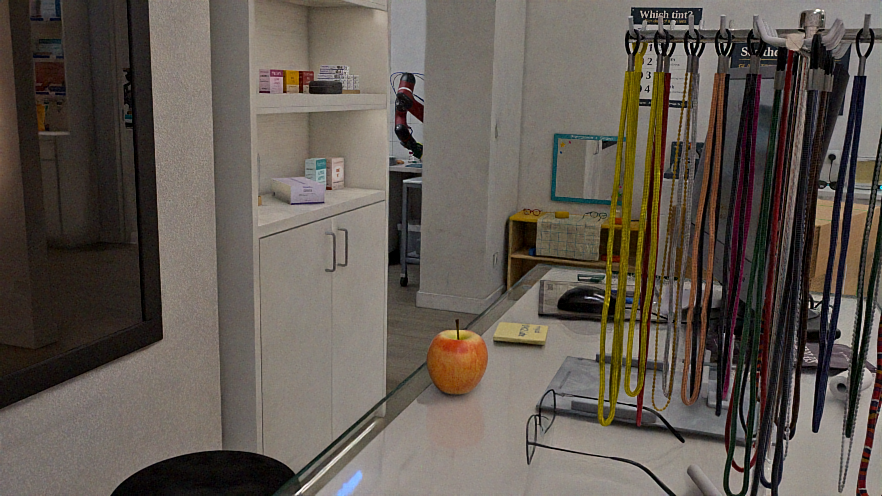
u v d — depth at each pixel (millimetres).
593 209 5195
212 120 2134
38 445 1676
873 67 4513
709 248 612
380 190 3110
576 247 4919
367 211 2974
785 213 587
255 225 2269
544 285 1479
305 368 2630
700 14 4769
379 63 3032
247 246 2274
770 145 529
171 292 2039
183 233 2063
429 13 4613
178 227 2041
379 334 3190
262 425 2410
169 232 2010
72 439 1765
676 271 3752
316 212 2606
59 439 1729
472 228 4757
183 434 2141
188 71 2022
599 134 5096
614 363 664
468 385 940
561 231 4934
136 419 1958
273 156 2953
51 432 1706
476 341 943
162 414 2050
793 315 490
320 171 2991
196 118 2069
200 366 2185
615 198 634
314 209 2606
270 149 2929
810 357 1103
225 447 2430
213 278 2204
